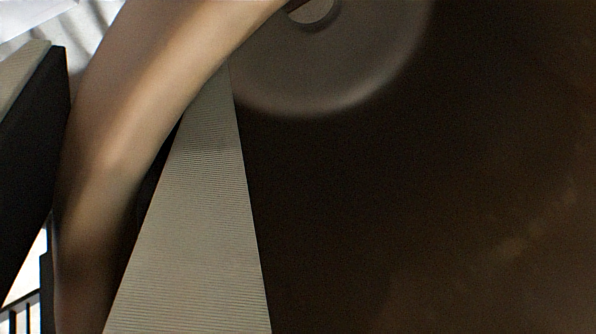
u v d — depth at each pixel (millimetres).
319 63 205
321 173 201
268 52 200
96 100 104
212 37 92
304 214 192
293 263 181
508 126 188
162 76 93
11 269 109
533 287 172
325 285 179
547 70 180
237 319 79
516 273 175
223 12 91
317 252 185
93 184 98
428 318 175
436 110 202
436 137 200
